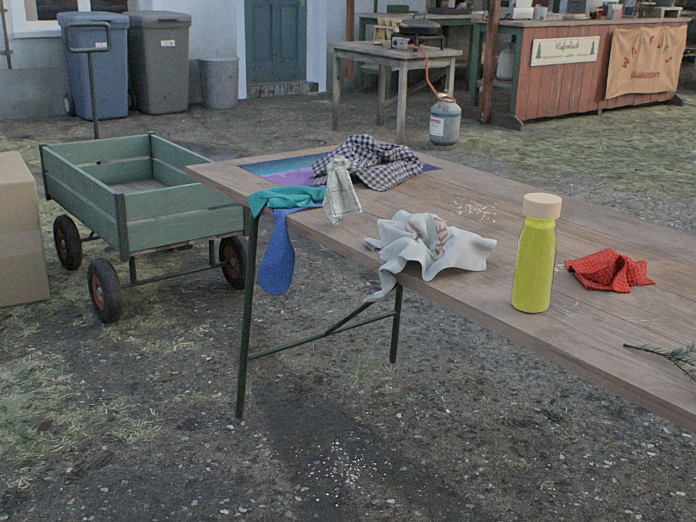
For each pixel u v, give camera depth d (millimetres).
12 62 6377
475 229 1684
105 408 2341
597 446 2220
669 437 2273
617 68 7234
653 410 1047
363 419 2321
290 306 3075
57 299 3081
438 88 8809
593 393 2499
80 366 2578
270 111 7150
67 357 2634
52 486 1988
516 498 1991
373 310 3060
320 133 6269
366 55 5846
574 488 2036
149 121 6554
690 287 1402
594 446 2219
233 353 2692
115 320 2847
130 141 3520
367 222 1711
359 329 2896
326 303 3112
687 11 11003
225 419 2301
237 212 2935
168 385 2477
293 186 1836
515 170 5273
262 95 7929
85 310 2991
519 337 1224
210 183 2029
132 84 7052
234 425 2273
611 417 2367
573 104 7079
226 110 7140
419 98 8090
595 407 2419
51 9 6601
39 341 2739
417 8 8820
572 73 6929
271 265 1789
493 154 5715
